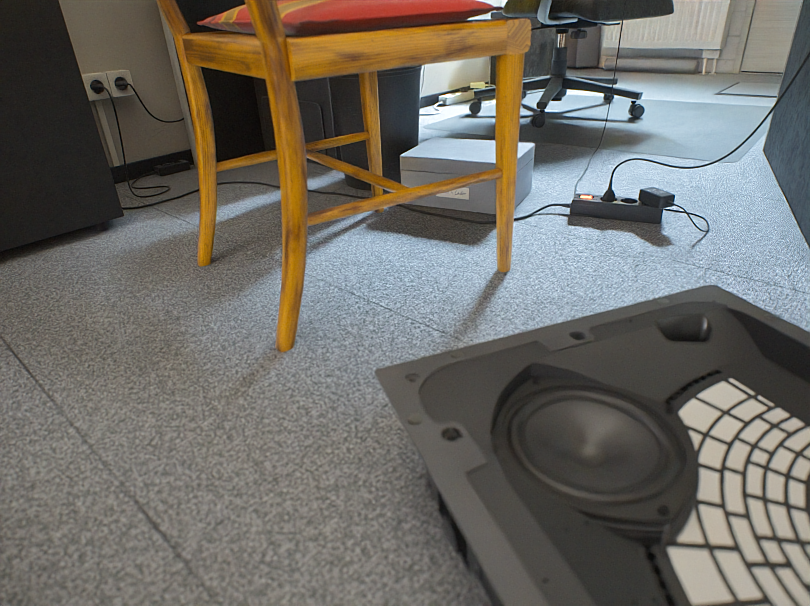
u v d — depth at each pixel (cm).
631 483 48.9
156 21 176.7
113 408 78.4
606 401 58.5
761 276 103.3
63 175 130.2
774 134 162.9
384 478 64.5
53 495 64.7
